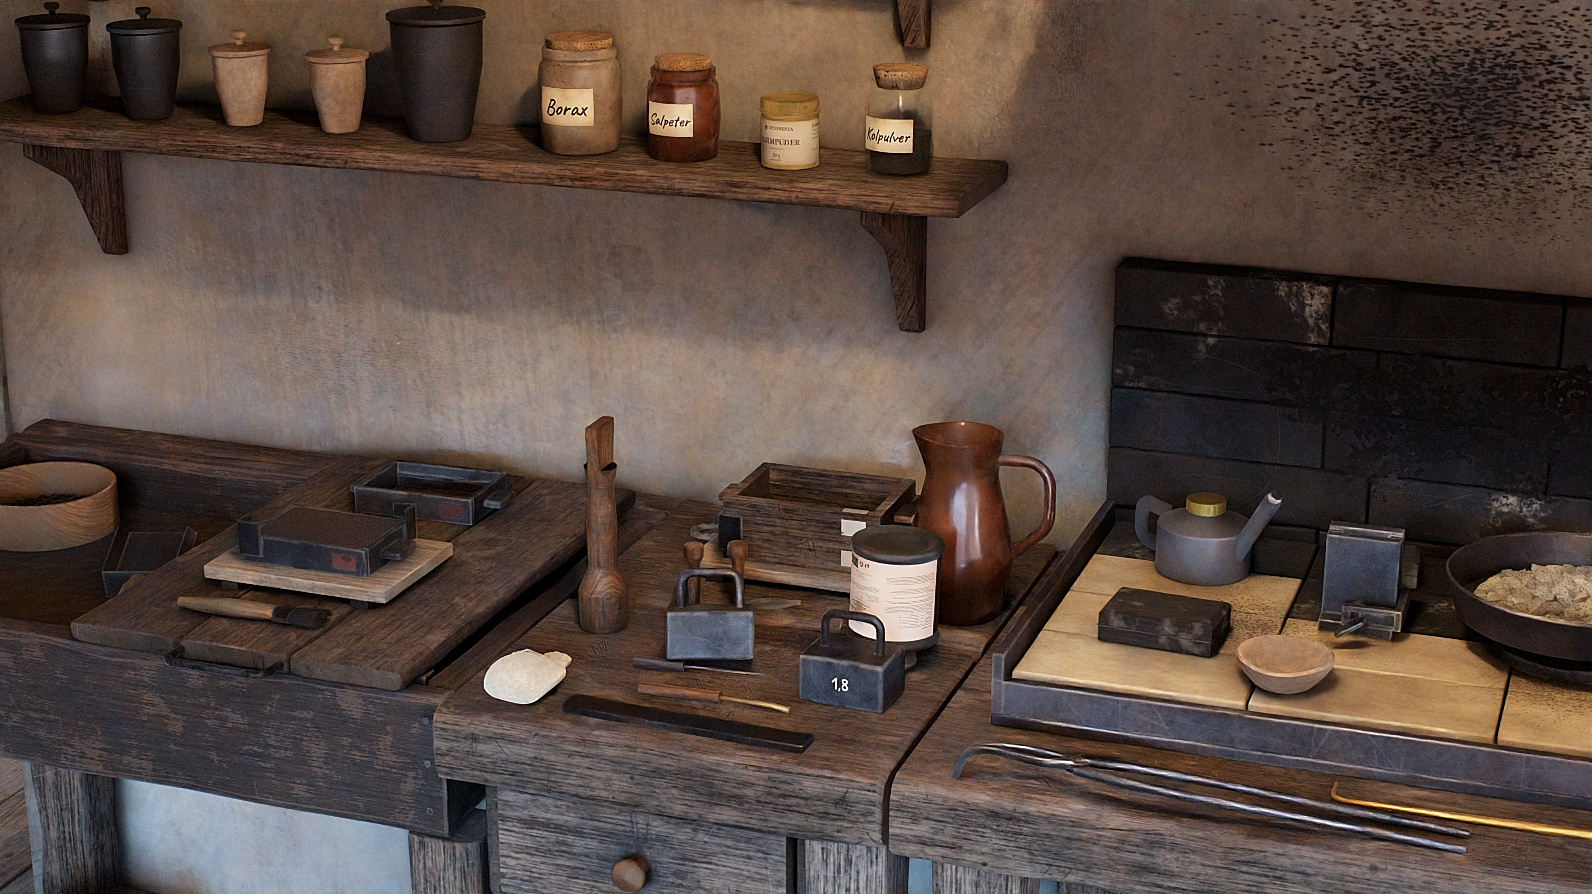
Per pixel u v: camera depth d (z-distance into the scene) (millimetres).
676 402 2929
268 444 3138
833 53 2743
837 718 2360
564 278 2932
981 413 2805
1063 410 2772
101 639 2512
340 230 3015
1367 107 2566
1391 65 2545
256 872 3341
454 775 2391
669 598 2645
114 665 2522
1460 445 2579
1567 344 2513
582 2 2825
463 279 2978
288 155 2784
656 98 2677
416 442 3064
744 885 2342
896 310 2764
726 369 2895
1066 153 2687
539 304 2953
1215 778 2187
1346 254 2617
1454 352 2553
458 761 2382
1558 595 2351
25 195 3155
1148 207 2674
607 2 2815
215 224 3072
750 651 2453
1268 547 2646
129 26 2875
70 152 2986
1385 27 2537
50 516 2946
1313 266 2632
